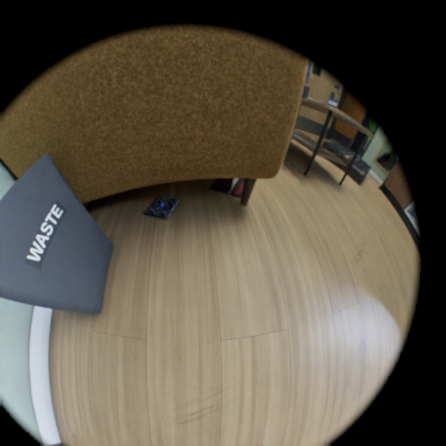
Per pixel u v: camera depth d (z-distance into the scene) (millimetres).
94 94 96
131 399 217
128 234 442
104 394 220
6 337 143
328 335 217
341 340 196
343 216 377
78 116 122
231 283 329
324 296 267
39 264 153
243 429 152
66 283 217
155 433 165
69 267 230
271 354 237
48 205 166
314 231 363
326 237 345
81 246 270
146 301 334
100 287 337
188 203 472
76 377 239
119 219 484
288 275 315
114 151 212
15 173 157
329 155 399
